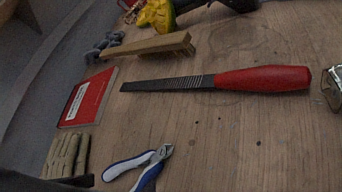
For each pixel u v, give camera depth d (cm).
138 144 22.8
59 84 48.1
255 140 14.6
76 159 27.1
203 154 16.9
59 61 48.7
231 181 13.8
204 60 24.1
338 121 10.8
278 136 13.5
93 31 60.1
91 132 31.6
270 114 15.0
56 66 47.7
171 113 22.4
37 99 42.0
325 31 14.9
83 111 35.5
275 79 13.8
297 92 14.3
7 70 35.6
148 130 23.2
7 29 35.4
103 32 63.9
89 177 14.2
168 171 18.1
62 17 49.9
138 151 22.2
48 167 28.7
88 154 28.5
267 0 22.6
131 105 28.4
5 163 31.8
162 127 22.0
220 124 17.6
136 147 22.7
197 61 24.8
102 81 37.5
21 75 37.1
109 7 67.3
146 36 40.0
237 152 15.0
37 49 42.9
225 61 21.7
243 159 14.3
